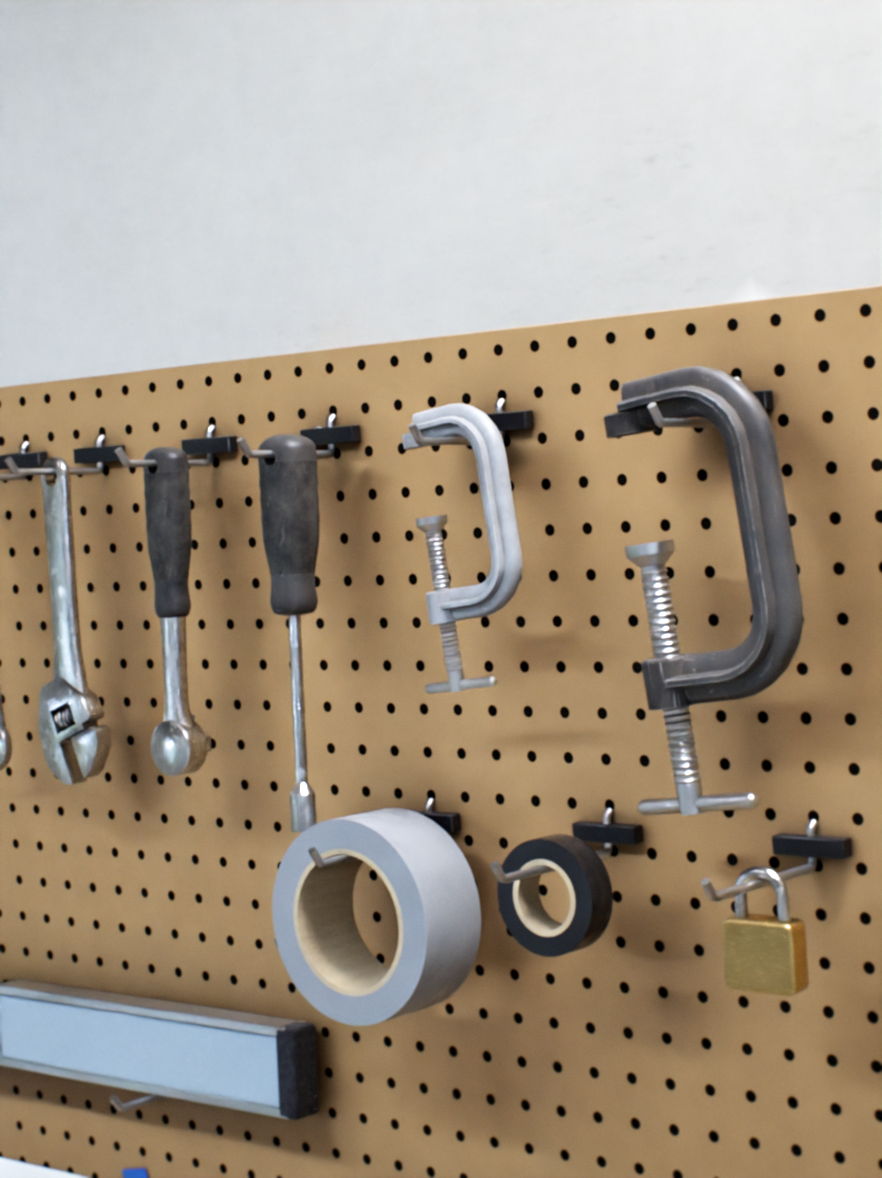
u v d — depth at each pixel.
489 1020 1.269
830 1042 1.126
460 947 1.209
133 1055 1.425
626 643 1.184
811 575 1.108
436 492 1.257
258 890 1.378
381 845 1.202
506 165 1.236
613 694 1.192
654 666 1.105
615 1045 1.213
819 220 1.115
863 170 1.097
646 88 1.173
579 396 1.188
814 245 1.118
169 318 1.416
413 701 1.283
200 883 1.410
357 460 1.293
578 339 1.185
